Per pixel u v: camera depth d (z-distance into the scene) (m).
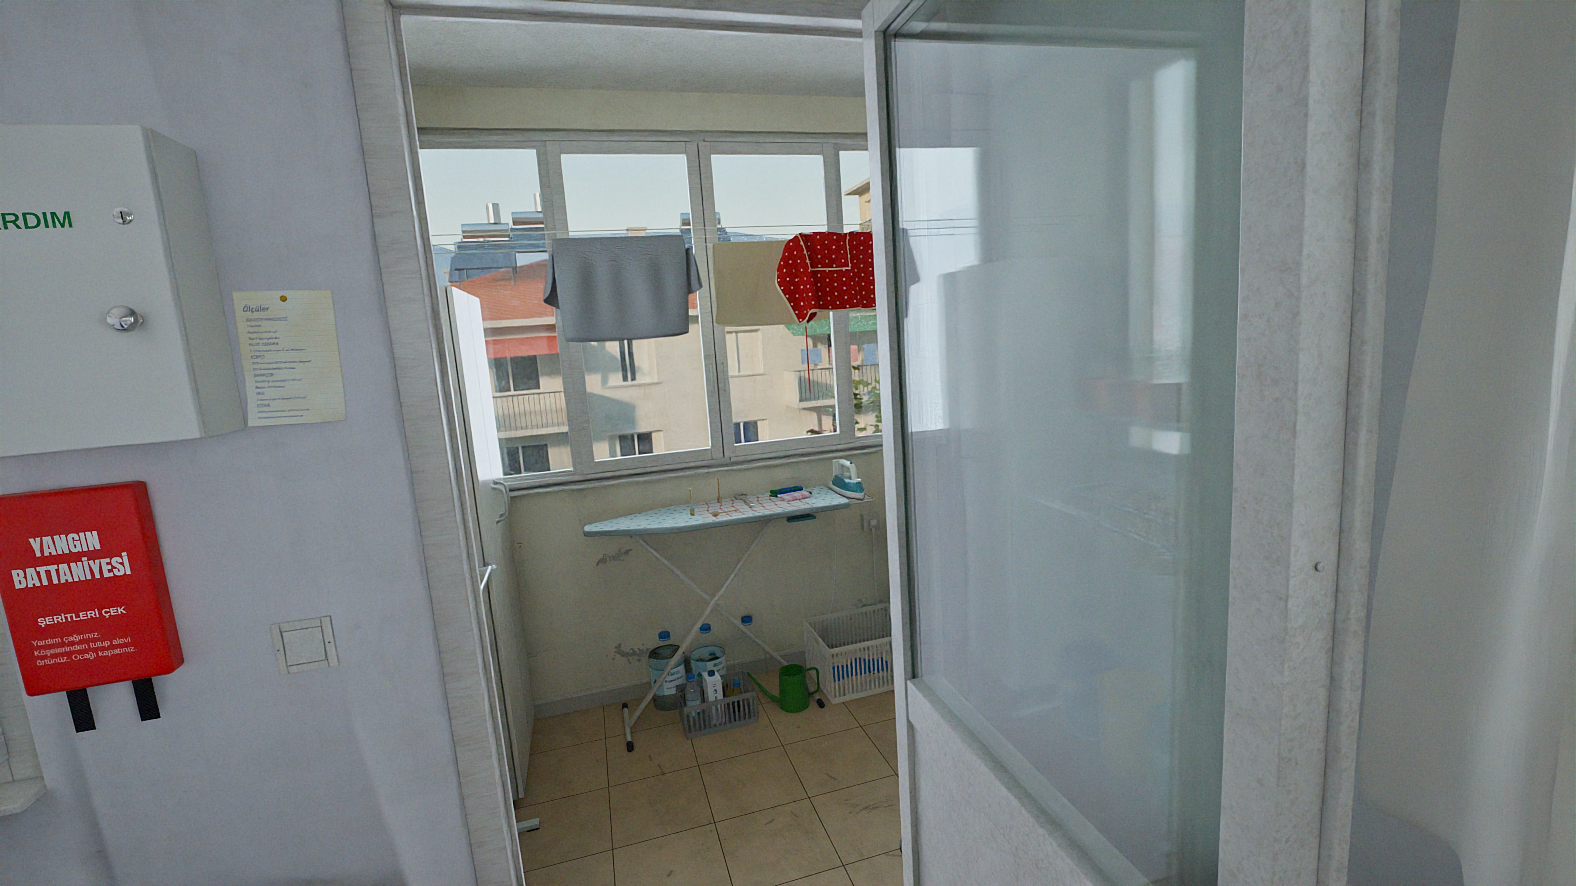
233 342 1.011
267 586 1.064
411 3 1.079
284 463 1.050
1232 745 0.601
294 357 1.036
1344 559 0.541
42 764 1.005
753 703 2.892
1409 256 0.604
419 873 1.185
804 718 2.860
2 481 0.951
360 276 1.049
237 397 1.013
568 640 2.998
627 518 2.824
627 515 3.005
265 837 1.106
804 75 2.763
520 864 1.320
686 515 2.807
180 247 0.905
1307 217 0.493
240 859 1.100
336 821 1.135
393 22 1.086
